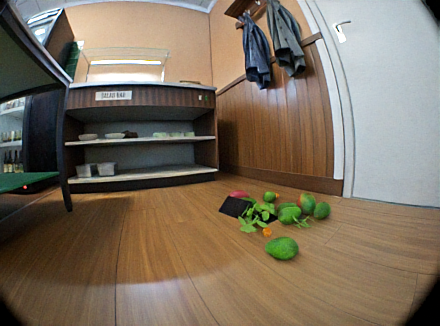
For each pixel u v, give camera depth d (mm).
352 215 454
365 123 547
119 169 1550
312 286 209
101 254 334
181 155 1886
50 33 607
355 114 596
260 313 176
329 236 378
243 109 1510
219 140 2004
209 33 2063
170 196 996
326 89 729
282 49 803
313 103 830
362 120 562
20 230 237
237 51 1498
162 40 1744
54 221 434
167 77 1806
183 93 1255
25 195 600
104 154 1476
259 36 1017
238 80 1508
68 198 581
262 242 437
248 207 638
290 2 757
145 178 1124
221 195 991
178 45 1851
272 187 1083
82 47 1246
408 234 164
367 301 88
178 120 1865
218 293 245
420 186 239
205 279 293
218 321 168
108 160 1497
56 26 647
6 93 297
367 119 533
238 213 644
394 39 243
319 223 479
